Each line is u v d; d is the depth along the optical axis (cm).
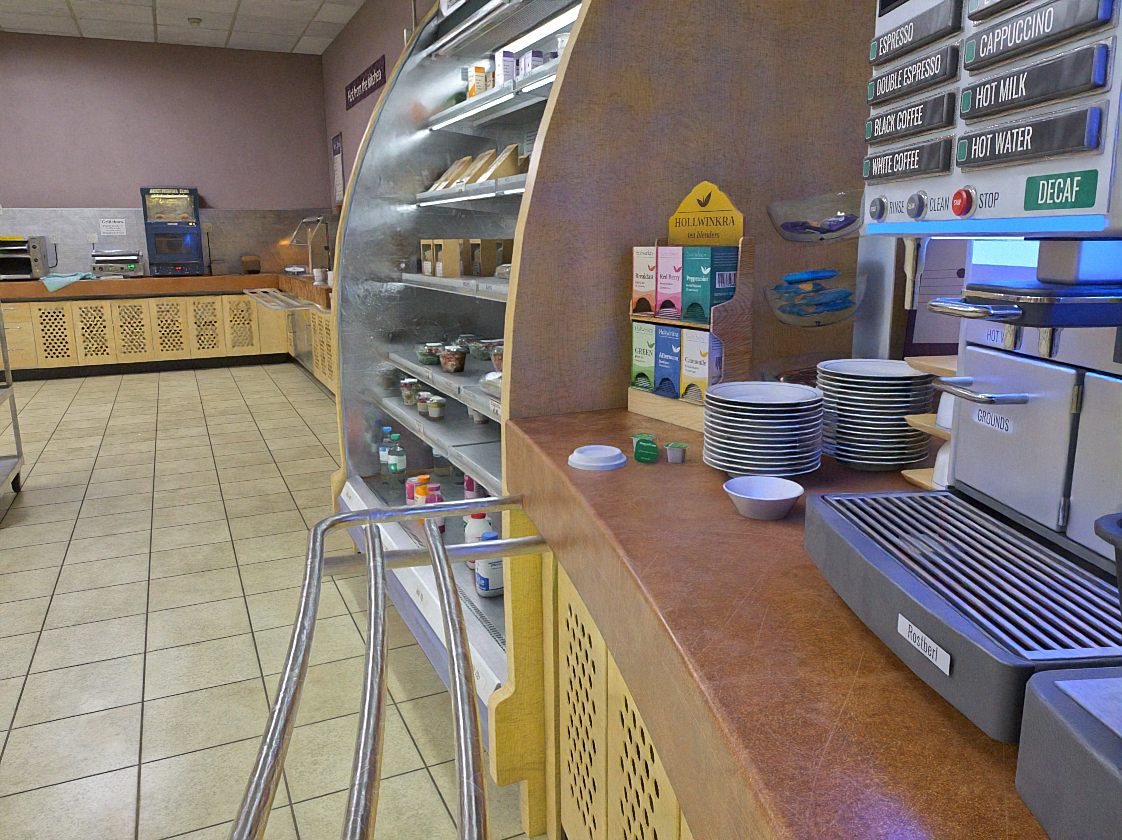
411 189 309.4
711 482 110.8
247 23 712.6
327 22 713.9
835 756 52.3
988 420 71.2
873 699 58.7
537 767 167.5
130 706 219.7
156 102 786.7
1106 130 42.4
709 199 142.3
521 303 148.1
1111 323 50.7
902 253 183.4
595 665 128.2
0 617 272.7
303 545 334.6
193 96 798.7
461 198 266.5
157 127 790.8
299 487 413.2
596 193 150.3
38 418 582.3
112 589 294.0
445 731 207.3
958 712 57.0
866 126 68.2
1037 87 46.4
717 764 56.9
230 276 781.3
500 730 162.3
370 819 63.7
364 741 72.9
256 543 337.4
